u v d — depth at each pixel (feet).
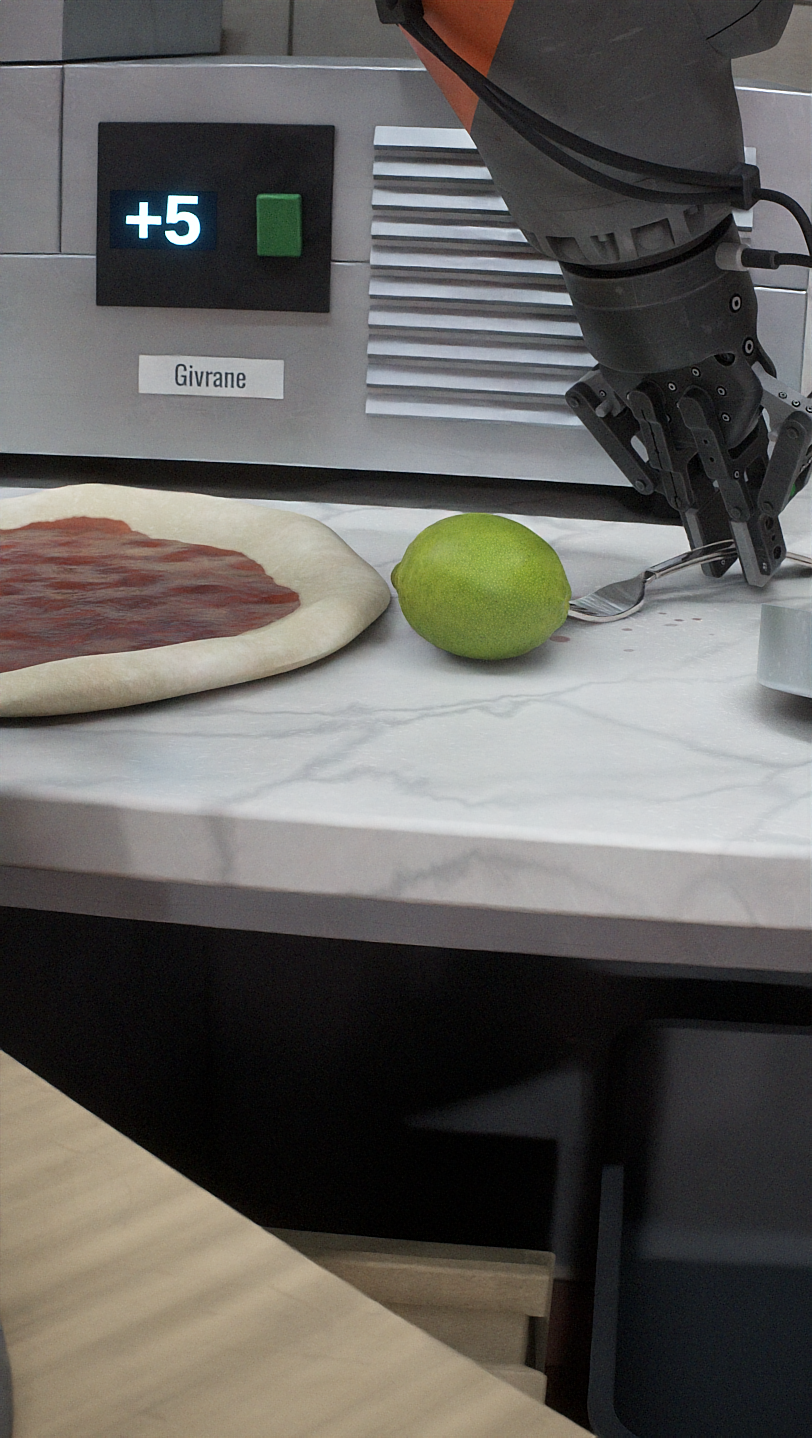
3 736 2.135
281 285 3.038
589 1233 5.000
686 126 2.248
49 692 2.157
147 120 2.978
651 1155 3.880
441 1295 3.396
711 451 2.606
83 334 3.111
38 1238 1.375
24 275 3.088
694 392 2.558
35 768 2.050
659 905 1.955
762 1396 4.064
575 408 2.764
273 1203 5.080
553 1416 1.207
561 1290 5.322
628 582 2.692
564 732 2.211
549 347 3.029
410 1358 1.264
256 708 2.251
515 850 1.952
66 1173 1.461
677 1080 3.825
